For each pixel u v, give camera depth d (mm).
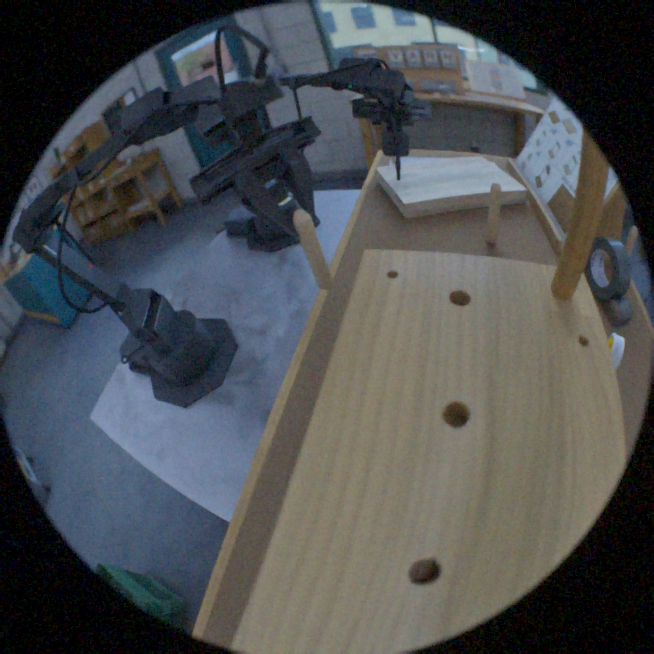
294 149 272
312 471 184
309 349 382
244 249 781
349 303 271
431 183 530
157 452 445
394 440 185
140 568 794
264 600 127
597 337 181
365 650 92
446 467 165
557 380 175
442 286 260
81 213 3327
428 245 462
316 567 140
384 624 105
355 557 141
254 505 268
